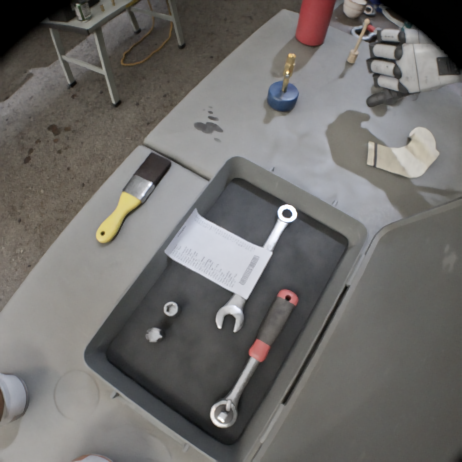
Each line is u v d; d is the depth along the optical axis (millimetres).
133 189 448
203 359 358
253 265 387
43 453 344
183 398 344
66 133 1430
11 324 397
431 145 468
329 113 518
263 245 397
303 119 512
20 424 355
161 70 1570
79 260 428
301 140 497
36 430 353
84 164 1366
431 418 163
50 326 398
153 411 314
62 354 386
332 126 508
